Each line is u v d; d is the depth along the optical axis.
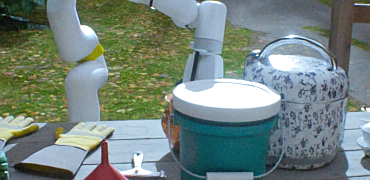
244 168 1.019
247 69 1.233
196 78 1.427
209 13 1.419
